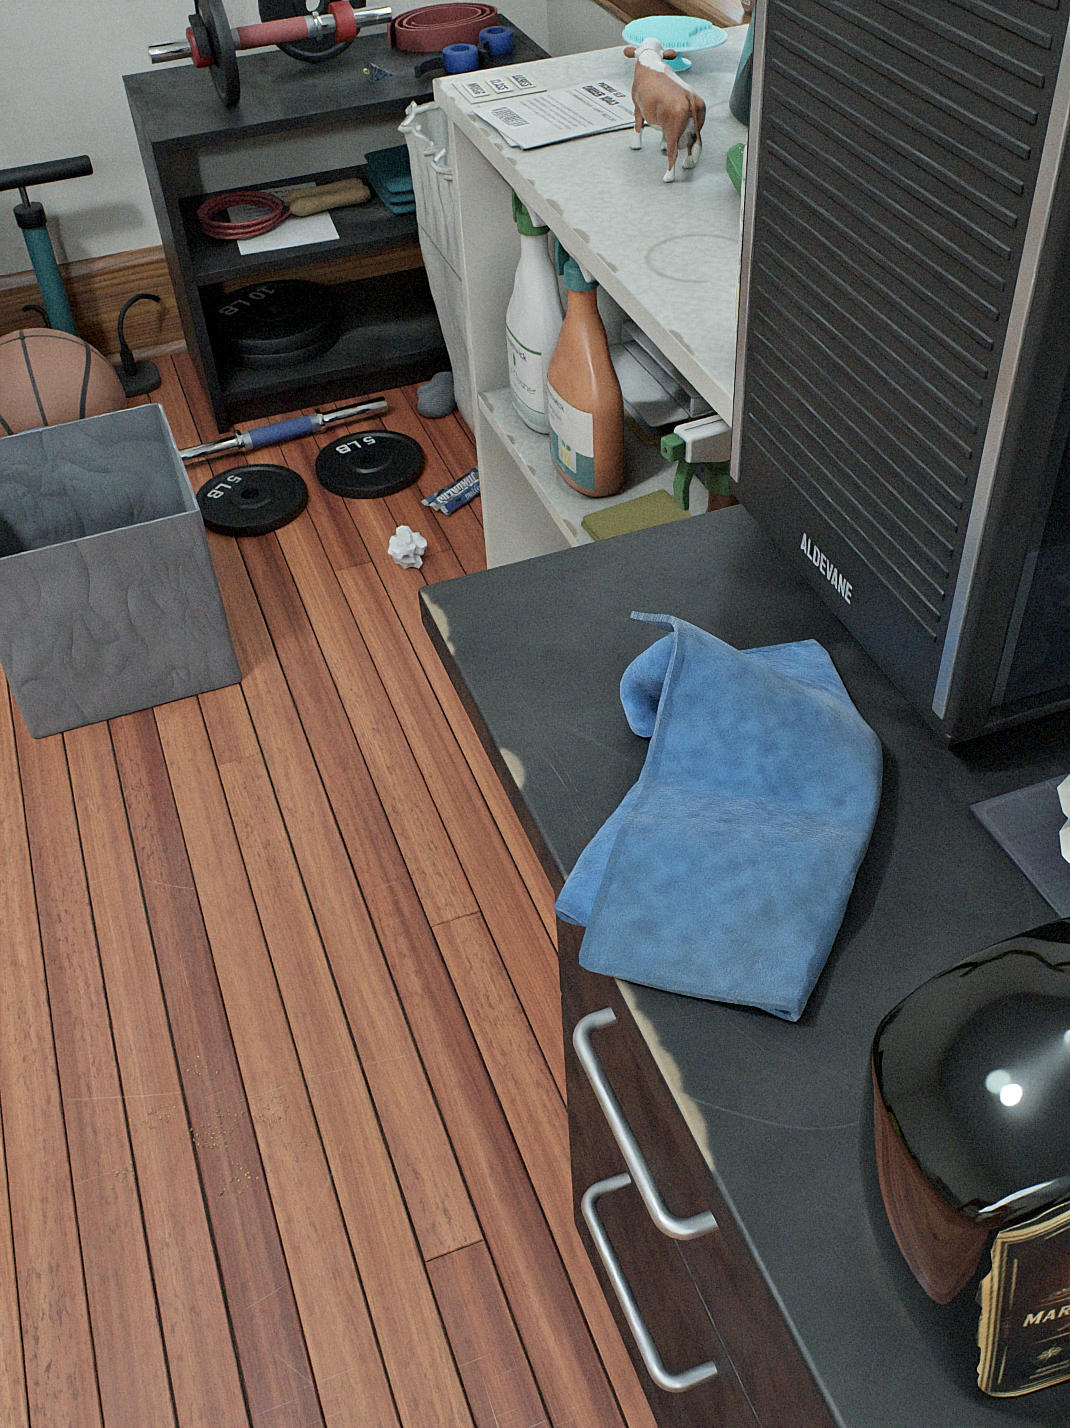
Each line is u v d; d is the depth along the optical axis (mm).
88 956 1490
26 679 1678
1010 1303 351
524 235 1374
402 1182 1282
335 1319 1192
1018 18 423
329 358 2283
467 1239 1239
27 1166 1311
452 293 1969
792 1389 671
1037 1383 399
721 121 1233
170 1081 1372
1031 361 464
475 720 655
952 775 598
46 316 2300
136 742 1731
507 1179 1279
